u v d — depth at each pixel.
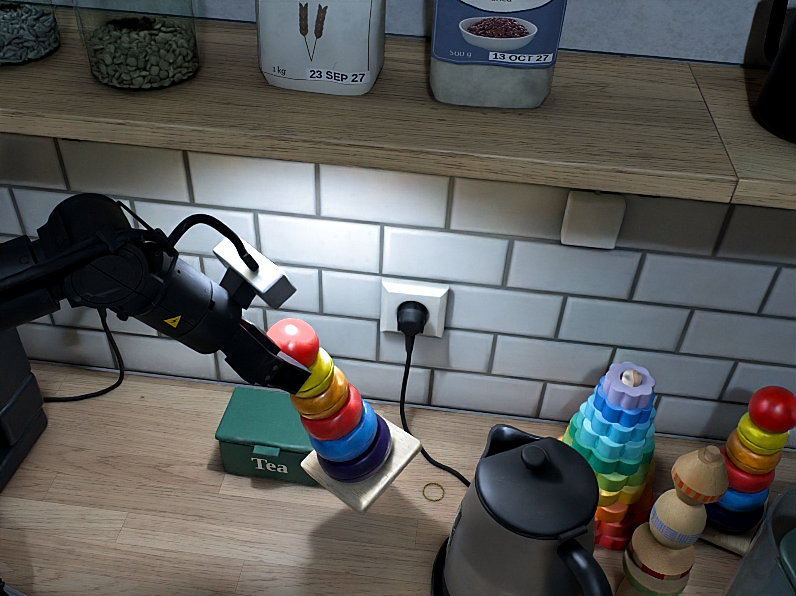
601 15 0.722
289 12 0.617
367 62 0.633
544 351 0.996
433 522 0.944
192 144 0.607
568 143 0.602
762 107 0.629
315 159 0.603
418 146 0.589
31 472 0.976
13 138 0.885
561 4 0.590
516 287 0.936
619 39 0.735
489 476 0.737
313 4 0.612
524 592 0.739
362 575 0.886
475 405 1.075
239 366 0.617
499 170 0.590
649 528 0.807
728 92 0.688
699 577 0.902
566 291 0.931
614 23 0.726
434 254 0.918
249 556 0.899
